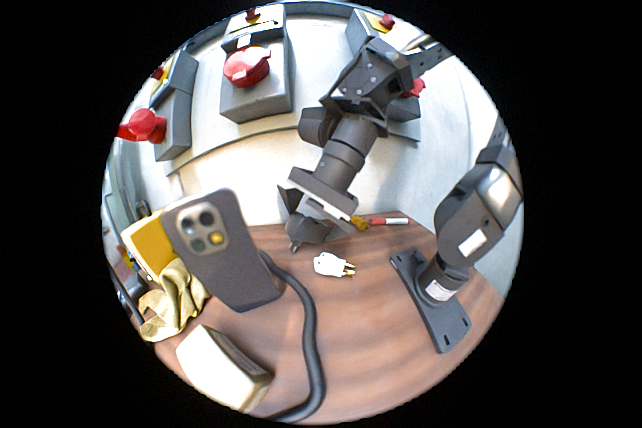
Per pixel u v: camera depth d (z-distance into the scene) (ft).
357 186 1.042
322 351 0.208
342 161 0.390
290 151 0.871
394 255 0.546
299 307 0.387
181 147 0.517
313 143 0.538
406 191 1.096
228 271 0.260
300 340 0.252
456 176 1.021
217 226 0.214
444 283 0.184
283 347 0.221
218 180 0.895
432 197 1.165
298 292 0.425
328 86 0.575
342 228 0.445
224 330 0.229
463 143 0.715
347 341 0.232
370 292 0.410
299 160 0.910
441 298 0.182
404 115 0.537
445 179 1.044
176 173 0.750
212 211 0.198
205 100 0.453
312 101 0.638
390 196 1.110
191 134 0.574
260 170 0.914
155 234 0.301
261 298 0.364
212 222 0.202
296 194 0.628
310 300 0.384
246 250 0.281
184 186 0.843
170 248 0.418
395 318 0.260
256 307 0.364
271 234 0.947
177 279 0.289
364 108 0.288
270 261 0.599
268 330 0.280
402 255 0.529
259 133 0.745
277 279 0.531
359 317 0.314
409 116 0.522
